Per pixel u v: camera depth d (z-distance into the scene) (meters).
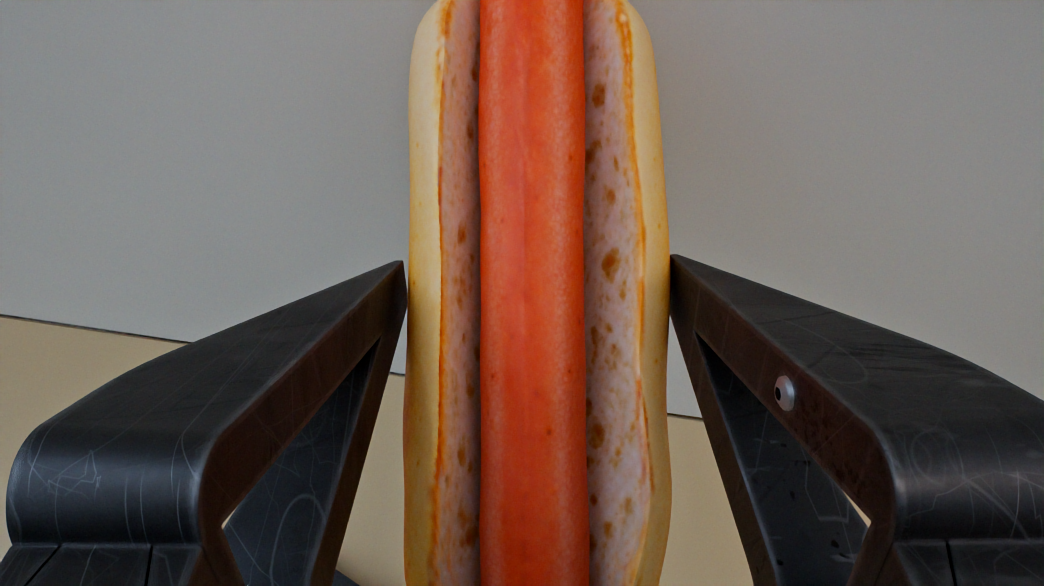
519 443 0.125
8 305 0.344
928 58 0.160
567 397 0.127
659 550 0.129
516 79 0.127
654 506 0.129
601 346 0.141
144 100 0.211
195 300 0.310
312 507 0.110
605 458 0.137
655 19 0.163
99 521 0.073
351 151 0.215
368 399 0.126
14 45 0.200
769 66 0.168
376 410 0.131
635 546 0.127
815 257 0.223
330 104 0.200
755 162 0.194
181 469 0.073
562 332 0.128
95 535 0.074
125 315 0.334
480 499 0.131
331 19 0.176
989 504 0.069
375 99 0.196
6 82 0.214
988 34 0.153
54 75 0.208
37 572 0.072
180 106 0.211
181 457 0.074
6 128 0.232
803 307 0.108
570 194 0.130
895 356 0.089
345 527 0.118
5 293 0.334
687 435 0.326
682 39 0.166
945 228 0.204
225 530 0.109
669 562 0.298
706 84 0.175
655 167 0.135
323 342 0.104
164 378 0.089
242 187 0.238
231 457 0.079
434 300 0.132
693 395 0.312
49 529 0.074
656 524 0.129
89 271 0.303
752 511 0.108
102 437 0.076
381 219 0.241
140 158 0.234
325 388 0.105
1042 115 0.168
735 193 0.205
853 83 0.168
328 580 0.111
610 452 0.136
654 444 0.131
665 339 0.137
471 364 0.140
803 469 0.111
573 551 0.124
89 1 0.183
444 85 0.132
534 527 0.122
